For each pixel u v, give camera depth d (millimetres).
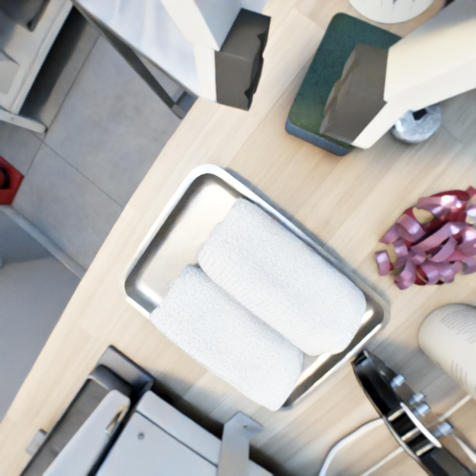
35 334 778
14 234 1081
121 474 157
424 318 209
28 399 287
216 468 205
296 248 168
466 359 158
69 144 1121
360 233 203
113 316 246
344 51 152
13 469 321
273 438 252
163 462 182
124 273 213
